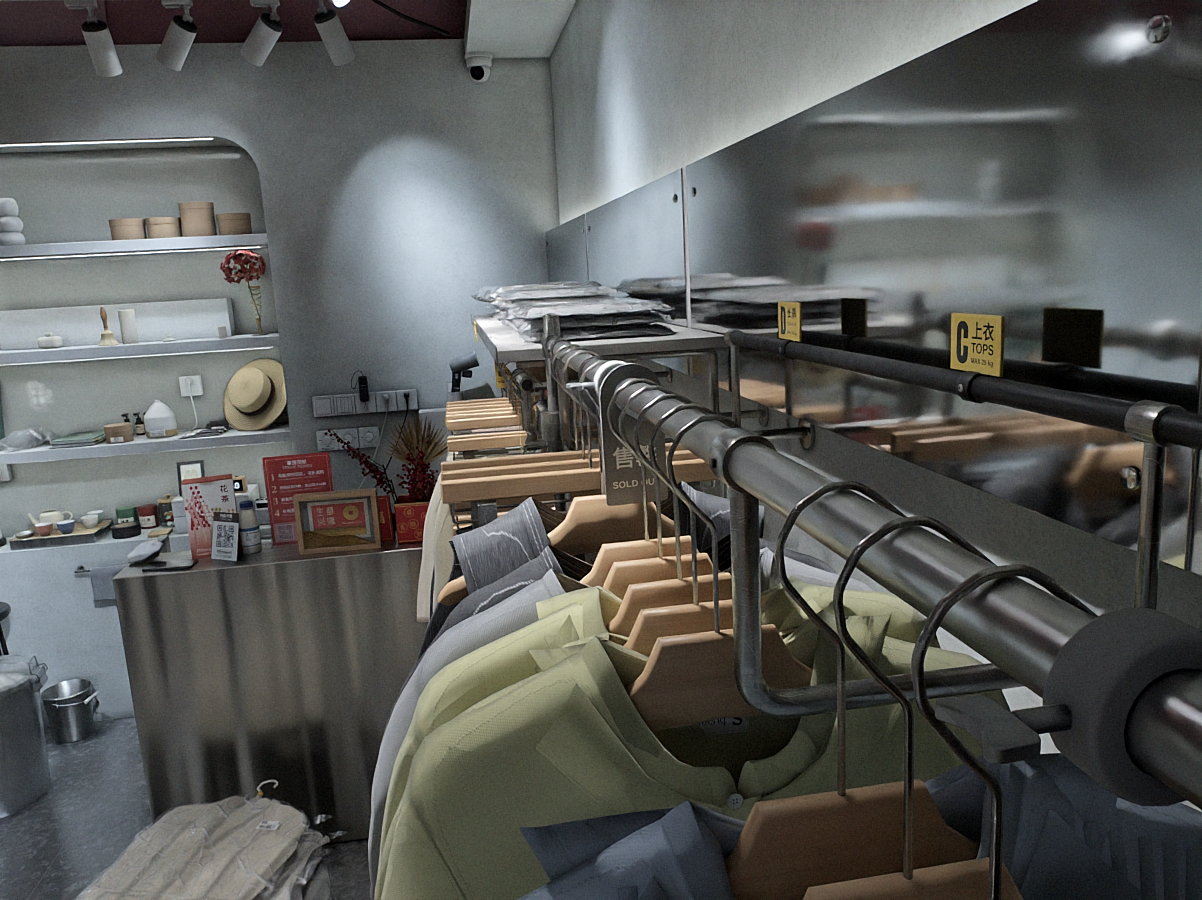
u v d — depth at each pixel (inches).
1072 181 25.09
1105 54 23.47
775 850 15.14
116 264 154.47
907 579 11.47
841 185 39.42
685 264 66.22
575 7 120.20
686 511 36.96
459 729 21.67
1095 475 25.16
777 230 47.36
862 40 42.21
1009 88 27.47
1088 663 7.95
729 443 18.75
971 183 29.83
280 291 149.38
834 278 40.93
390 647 115.25
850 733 22.32
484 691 25.39
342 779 117.39
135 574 109.25
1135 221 22.94
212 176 154.41
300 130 145.48
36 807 131.38
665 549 30.26
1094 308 24.65
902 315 35.09
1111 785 7.87
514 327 75.28
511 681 25.51
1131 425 20.85
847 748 22.30
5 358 144.44
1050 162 25.92
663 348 56.41
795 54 50.00
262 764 115.30
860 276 38.36
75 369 156.41
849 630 23.12
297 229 148.08
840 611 12.26
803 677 22.83
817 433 51.41
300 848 99.78
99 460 159.71
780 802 15.26
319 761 116.45
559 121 144.27
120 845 121.15
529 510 36.23
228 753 114.33
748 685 19.94
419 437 118.16
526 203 153.18
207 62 141.56
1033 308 27.22
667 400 25.21
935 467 33.61
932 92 31.68
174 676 111.49
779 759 22.10
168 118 142.10
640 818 14.92
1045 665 8.84
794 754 22.16
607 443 31.03
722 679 22.47
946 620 10.62
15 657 136.11
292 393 152.60
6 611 143.84
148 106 141.34
